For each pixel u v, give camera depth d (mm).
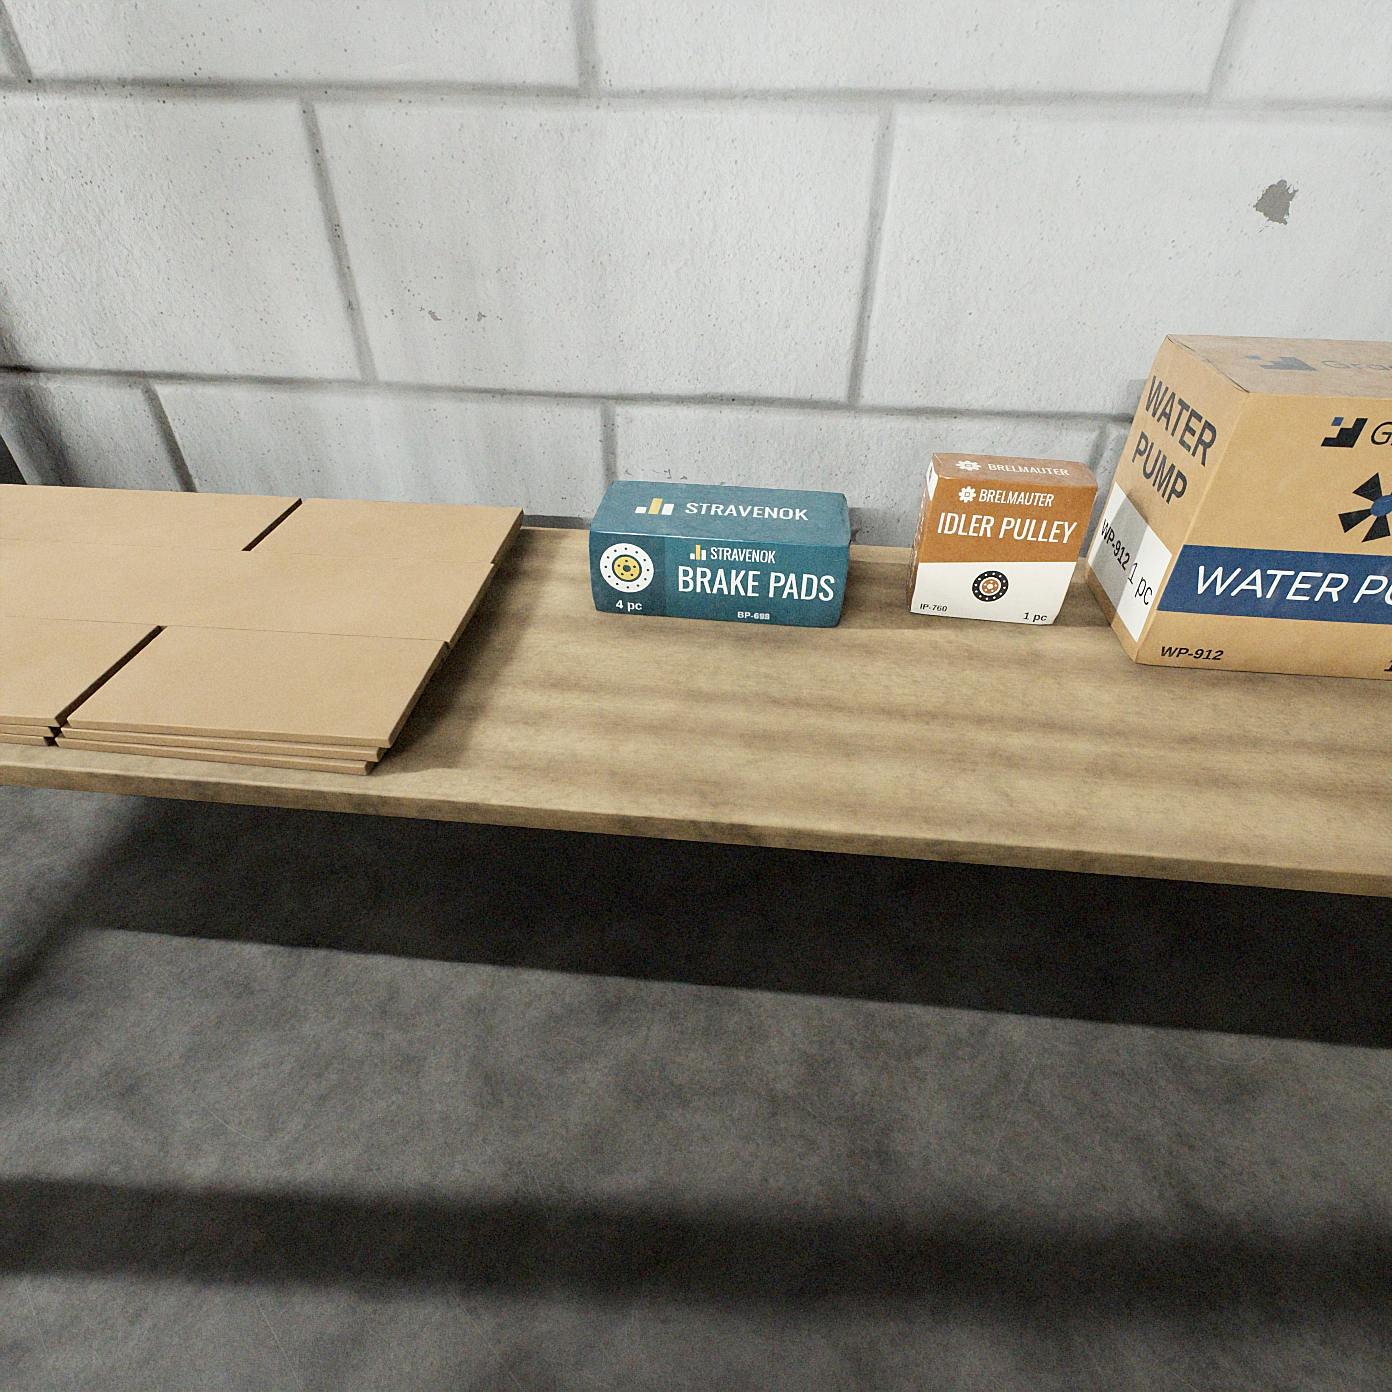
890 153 548
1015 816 403
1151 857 386
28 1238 415
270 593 523
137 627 490
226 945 554
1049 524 498
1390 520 435
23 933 559
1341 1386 375
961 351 618
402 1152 450
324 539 583
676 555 514
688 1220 425
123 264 639
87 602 511
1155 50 501
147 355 682
